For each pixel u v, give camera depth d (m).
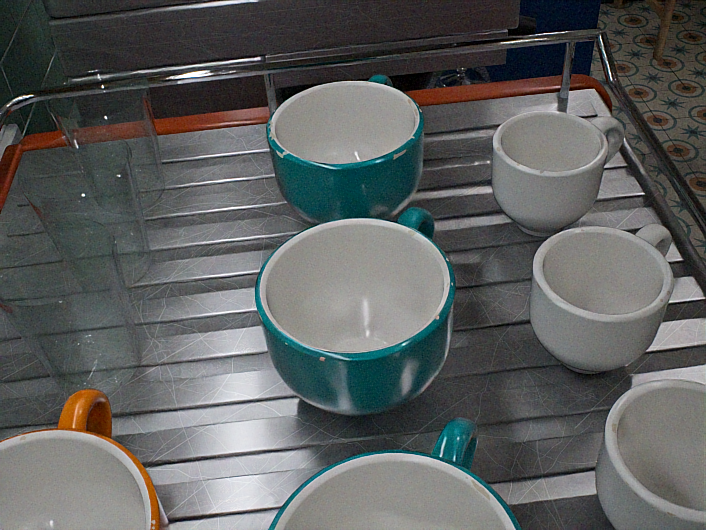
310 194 0.417
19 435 0.295
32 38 0.855
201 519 0.336
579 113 0.538
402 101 0.446
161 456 0.358
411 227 0.362
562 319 0.338
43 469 0.307
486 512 0.264
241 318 0.422
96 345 0.411
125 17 0.651
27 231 0.485
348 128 0.479
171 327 0.420
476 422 0.360
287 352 0.320
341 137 0.482
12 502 0.310
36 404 0.385
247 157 0.530
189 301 0.430
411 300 0.384
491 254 0.445
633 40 3.388
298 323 0.382
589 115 0.537
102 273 0.452
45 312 0.432
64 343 0.417
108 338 0.418
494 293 0.423
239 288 0.439
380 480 0.282
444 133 0.535
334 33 0.680
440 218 0.470
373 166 0.401
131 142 0.553
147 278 0.446
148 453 0.360
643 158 2.771
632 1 3.656
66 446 0.298
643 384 0.301
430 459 0.271
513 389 0.372
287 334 0.318
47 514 0.317
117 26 0.656
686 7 3.584
